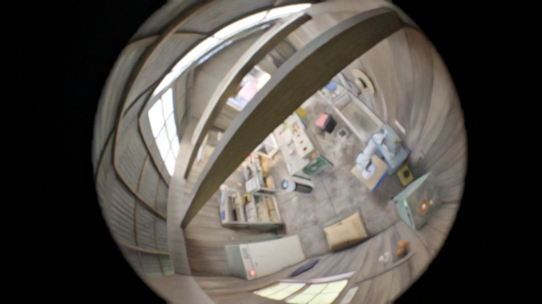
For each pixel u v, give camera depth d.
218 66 2.706
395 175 1.718
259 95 0.417
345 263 1.077
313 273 1.173
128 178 0.594
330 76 0.365
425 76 0.209
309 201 2.990
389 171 1.602
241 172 3.924
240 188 3.496
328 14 0.534
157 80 0.615
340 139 2.931
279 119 0.468
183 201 2.028
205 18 0.264
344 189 2.480
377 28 0.172
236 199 2.878
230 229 2.448
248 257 1.619
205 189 0.715
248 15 0.534
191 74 2.549
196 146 1.815
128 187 0.555
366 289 0.263
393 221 1.405
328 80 0.377
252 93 6.310
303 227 2.813
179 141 2.776
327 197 2.701
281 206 3.538
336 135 3.044
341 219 2.169
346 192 2.423
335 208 2.464
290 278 1.191
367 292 0.216
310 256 2.317
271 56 2.907
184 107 2.793
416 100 0.484
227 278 1.302
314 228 2.607
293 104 0.431
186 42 0.435
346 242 1.809
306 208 2.973
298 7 3.601
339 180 2.638
